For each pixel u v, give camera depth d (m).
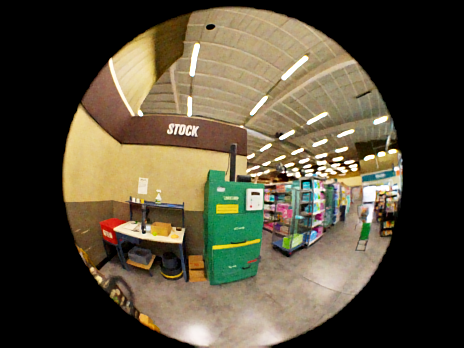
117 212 1.175
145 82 1.296
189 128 1.924
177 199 1.727
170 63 1.837
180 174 1.802
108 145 0.920
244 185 1.467
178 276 1.079
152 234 1.099
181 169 1.819
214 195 1.300
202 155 1.995
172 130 1.769
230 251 1.232
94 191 0.625
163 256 1.156
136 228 1.089
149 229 1.213
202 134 2.012
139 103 1.549
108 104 0.525
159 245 1.445
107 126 0.734
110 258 0.564
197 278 1.180
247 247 1.327
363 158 5.215
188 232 1.709
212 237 1.198
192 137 1.930
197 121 2.002
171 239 1.128
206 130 2.053
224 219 1.275
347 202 4.277
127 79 0.653
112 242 0.685
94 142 0.521
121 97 0.773
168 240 1.078
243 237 1.332
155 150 1.656
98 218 0.632
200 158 1.974
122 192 1.293
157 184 1.618
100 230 0.600
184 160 1.857
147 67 0.974
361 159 5.526
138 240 0.900
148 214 1.355
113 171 1.191
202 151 2.004
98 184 0.742
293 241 1.820
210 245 1.187
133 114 1.459
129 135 1.402
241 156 2.304
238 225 1.330
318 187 2.401
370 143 3.865
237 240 1.296
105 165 0.921
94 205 0.587
